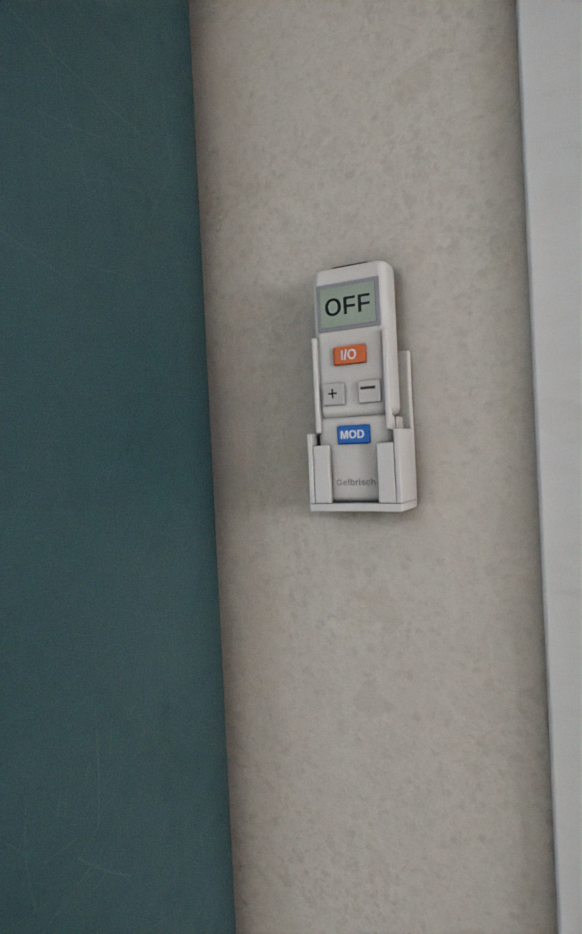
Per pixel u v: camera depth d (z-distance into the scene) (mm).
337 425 427
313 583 468
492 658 410
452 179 412
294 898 485
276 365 477
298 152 463
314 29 454
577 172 367
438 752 429
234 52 485
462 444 415
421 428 427
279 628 483
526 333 394
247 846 503
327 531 462
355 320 417
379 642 446
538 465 383
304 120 459
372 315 412
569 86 368
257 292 482
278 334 475
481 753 416
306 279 463
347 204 446
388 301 412
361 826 457
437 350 420
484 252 404
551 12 371
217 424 503
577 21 365
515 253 396
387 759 446
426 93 418
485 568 411
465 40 405
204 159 501
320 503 430
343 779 462
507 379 400
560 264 373
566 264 372
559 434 376
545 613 384
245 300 487
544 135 375
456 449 417
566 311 372
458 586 419
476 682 416
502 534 405
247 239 485
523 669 402
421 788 435
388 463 406
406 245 428
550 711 384
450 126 412
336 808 466
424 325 424
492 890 415
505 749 409
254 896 502
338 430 424
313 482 431
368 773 453
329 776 468
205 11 496
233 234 490
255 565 491
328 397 427
